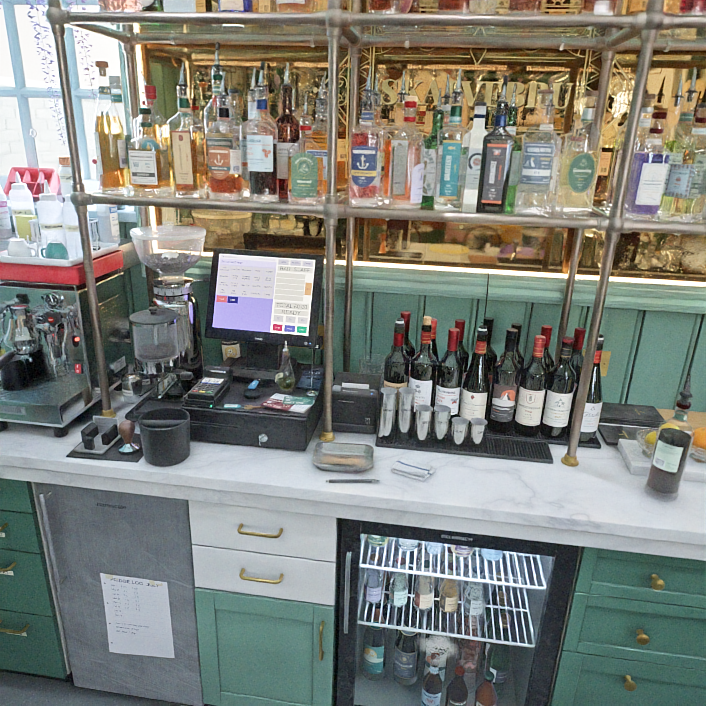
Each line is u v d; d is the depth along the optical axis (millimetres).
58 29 1439
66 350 1738
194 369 1876
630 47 1576
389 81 1746
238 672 1798
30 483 1679
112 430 1651
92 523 1710
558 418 1726
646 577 1477
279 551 1612
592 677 1612
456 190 1474
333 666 1750
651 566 1464
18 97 2090
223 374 1758
